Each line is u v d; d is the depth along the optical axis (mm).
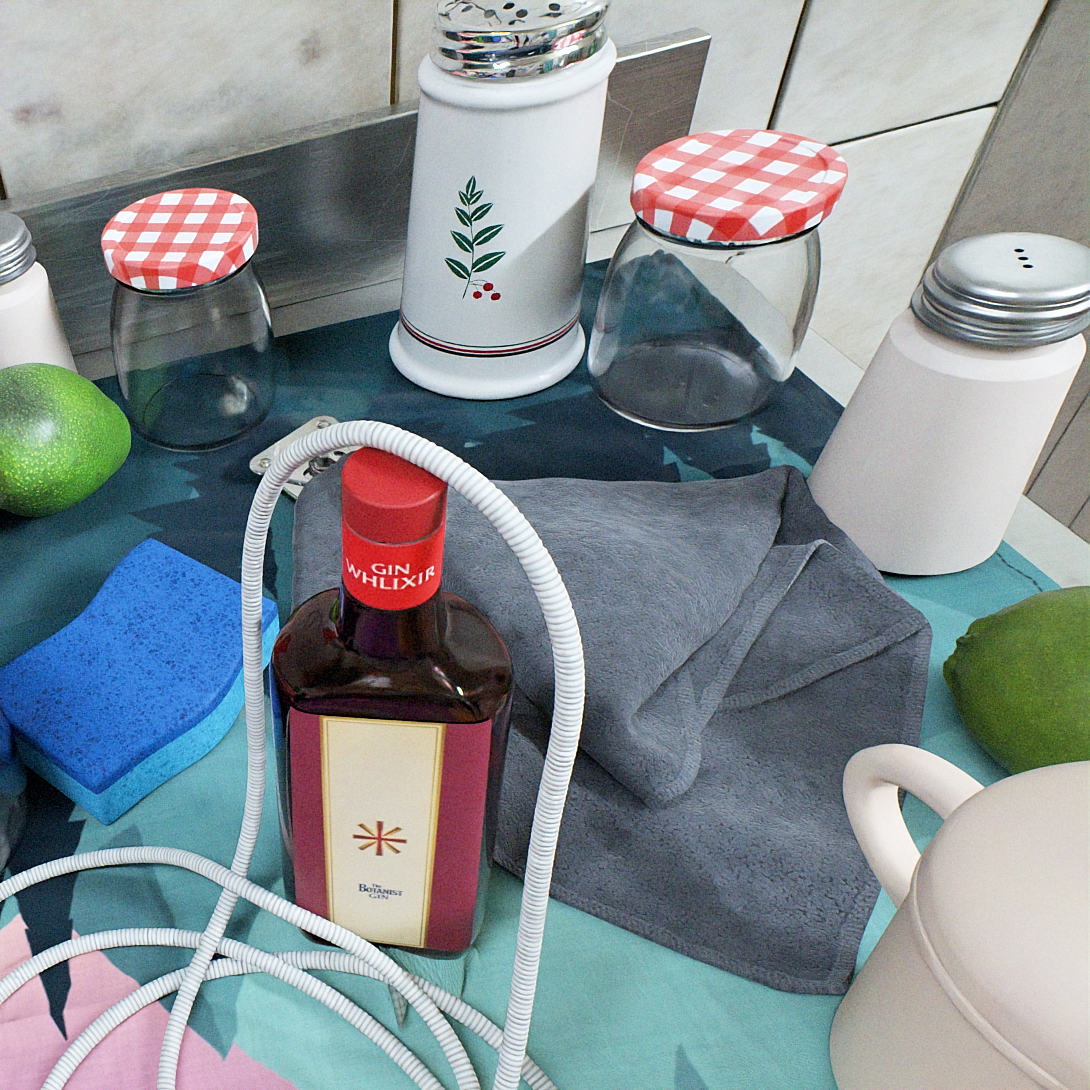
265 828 356
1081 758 288
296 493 459
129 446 489
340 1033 306
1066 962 199
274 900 306
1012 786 224
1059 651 291
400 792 255
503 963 311
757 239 385
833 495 378
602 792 337
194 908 340
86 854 353
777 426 443
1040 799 217
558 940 313
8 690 383
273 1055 305
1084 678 286
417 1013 305
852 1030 262
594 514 393
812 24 536
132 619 396
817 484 387
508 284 450
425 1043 299
